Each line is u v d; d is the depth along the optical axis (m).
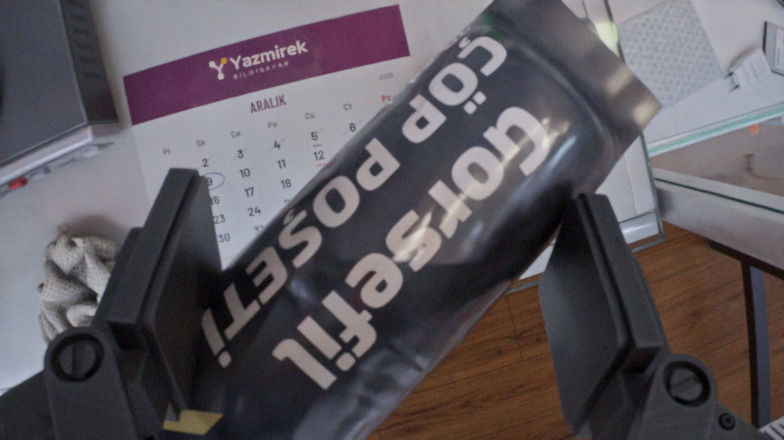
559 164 0.112
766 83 0.672
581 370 0.101
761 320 1.246
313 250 0.107
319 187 0.116
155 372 0.088
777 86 0.673
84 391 0.071
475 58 0.116
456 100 0.112
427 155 0.109
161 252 0.091
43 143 0.330
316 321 0.104
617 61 0.143
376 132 0.117
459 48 0.121
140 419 0.084
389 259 0.105
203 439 0.100
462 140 0.109
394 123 0.116
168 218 0.096
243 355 0.103
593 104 0.135
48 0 0.315
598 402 0.095
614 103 0.142
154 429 0.088
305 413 0.103
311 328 0.103
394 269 0.105
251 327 0.105
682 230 1.433
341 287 0.104
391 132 0.114
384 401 0.112
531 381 1.480
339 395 0.105
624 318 0.089
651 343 0.084
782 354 1.509
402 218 0.106
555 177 0.112
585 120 0.113
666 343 0.094
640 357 0.086
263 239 0.116
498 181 0.109
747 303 1.270
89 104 0.335
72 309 0.373
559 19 0.143
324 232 0.108
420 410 1.482
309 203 0.115
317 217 0.111
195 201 0.103
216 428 0.100
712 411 0.077
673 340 1.480
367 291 0.105
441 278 0.107
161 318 0.086
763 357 1.263
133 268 0.087
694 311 1.470
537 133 0.110
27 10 0.315
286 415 0.102
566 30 0.143
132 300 0.082
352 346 0.104
